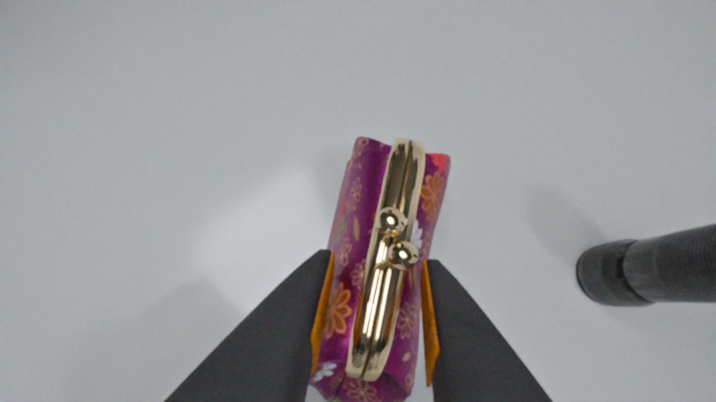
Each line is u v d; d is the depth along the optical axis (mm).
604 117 237
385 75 239
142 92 230
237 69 237
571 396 196
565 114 237
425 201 133
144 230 210
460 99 237
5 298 199
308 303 107
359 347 111
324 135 228
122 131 224
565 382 198
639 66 247
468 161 227
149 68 235
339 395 169
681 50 251
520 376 88
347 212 148
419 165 125
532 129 233
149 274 204
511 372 89
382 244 117
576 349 202
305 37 244
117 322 198
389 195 122
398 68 241
